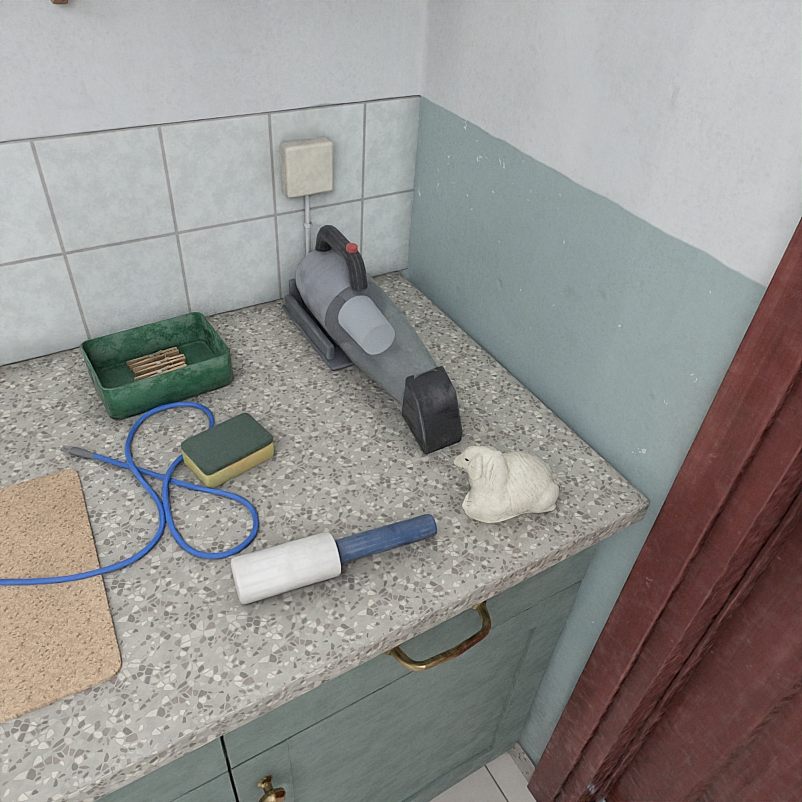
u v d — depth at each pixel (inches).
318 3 34.53
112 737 22.61
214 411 35.27
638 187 28.71
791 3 21.47
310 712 30.82
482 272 40.42
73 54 30.38
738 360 26.29
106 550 28.26
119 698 23.61
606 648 39.66
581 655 43.44
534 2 30.71
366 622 26.48
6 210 32.48
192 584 27.28
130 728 22.87
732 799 41.57
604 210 30.72
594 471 33.69
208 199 37.36
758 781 39.14
